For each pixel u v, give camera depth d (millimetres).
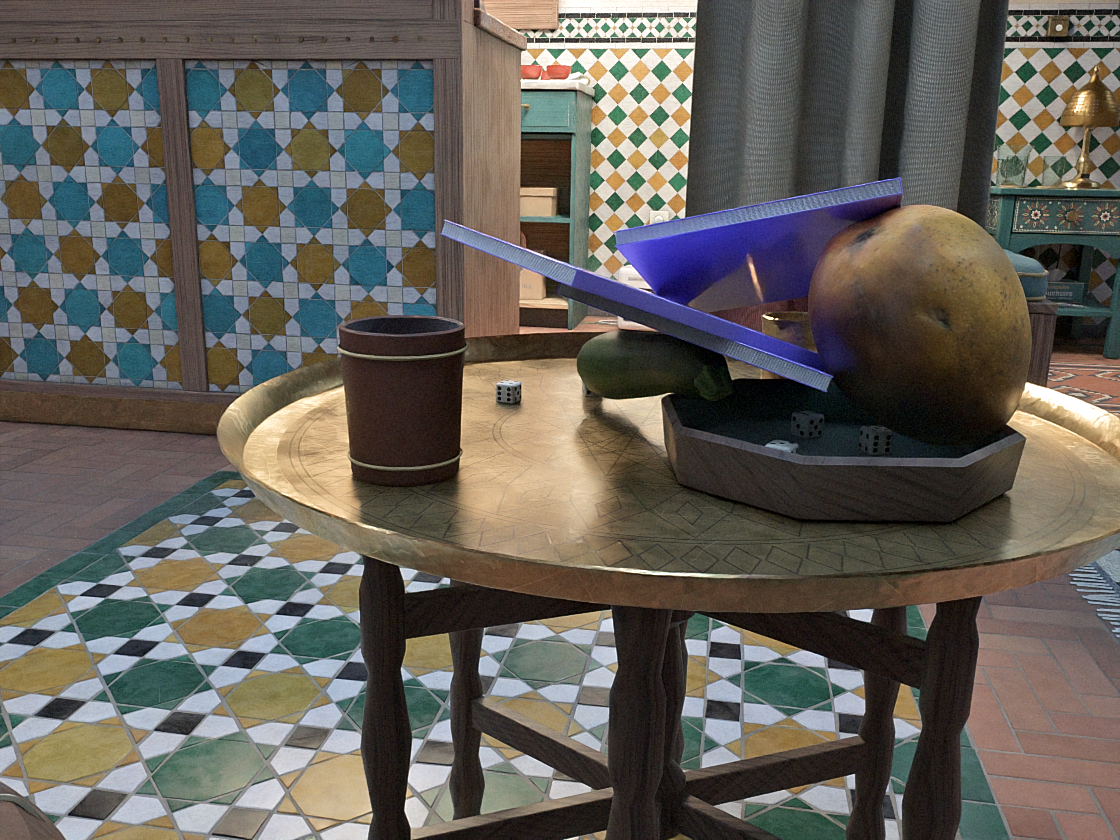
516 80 2454
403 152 2044
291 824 949
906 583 415
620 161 3970
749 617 674
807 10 1854
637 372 676
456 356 564
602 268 4088
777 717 1149
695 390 620
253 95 2070
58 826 940
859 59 1739
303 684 1203
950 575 418
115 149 2151
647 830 531
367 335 542
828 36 1885
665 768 751
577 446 654
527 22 3882
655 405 770
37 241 2237
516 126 2485
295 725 1118
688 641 1328
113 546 1617
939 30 1700
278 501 503
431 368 551
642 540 493
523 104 3554
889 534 507
